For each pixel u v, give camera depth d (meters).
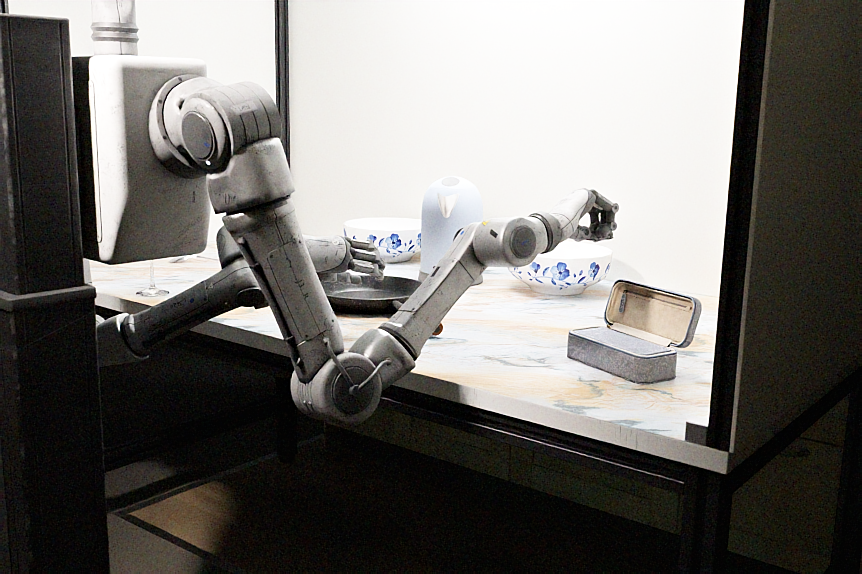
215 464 2.972
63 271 1.226
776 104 1.099
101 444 1.290
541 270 1.998
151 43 2.445
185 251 1.333
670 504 2.329
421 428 2.810
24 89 1.152
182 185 1.276
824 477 2.090
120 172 1.208
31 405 1.207
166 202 1.263
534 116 2.290
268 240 1.215
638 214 2.157
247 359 1.739
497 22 2.316
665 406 1.330
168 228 1.284
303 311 1.247
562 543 2.490
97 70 1.199
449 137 2.461
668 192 2.103
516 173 2.348
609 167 2.185
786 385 1.294
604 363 1.489
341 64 2.660
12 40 1.132
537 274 2.006
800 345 1.320
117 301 1.961
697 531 1.228
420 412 1.488
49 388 1.220
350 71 2.643
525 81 2.291
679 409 1.318
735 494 2.227
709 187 2.042
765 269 1.153
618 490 2.418
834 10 1.223
